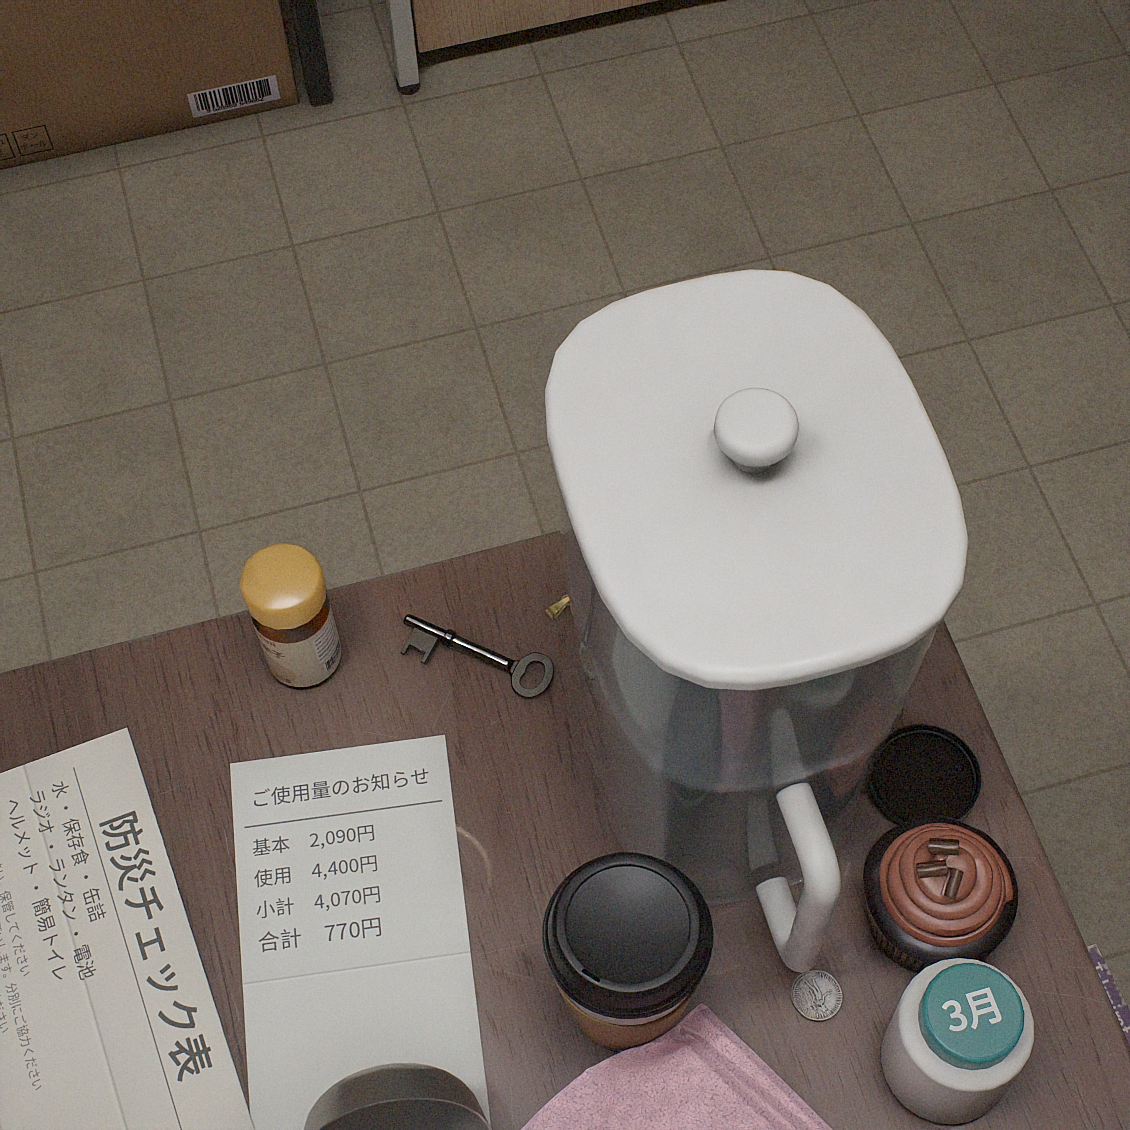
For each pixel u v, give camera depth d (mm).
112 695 895
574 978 717
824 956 829
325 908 841
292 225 1930
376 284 1892
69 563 1738
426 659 897
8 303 1886
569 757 877
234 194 1952
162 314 1877
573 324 1865
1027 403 1812
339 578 1727
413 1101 780
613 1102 787
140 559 1740
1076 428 1797
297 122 1999
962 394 1818
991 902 786
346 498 1769
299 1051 810
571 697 892
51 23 1828
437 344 1855
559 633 909
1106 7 2066
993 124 1985
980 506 1756
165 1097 800
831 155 1967
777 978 824
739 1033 813
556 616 912
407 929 836
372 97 2015
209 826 862
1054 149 1968
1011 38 2045
